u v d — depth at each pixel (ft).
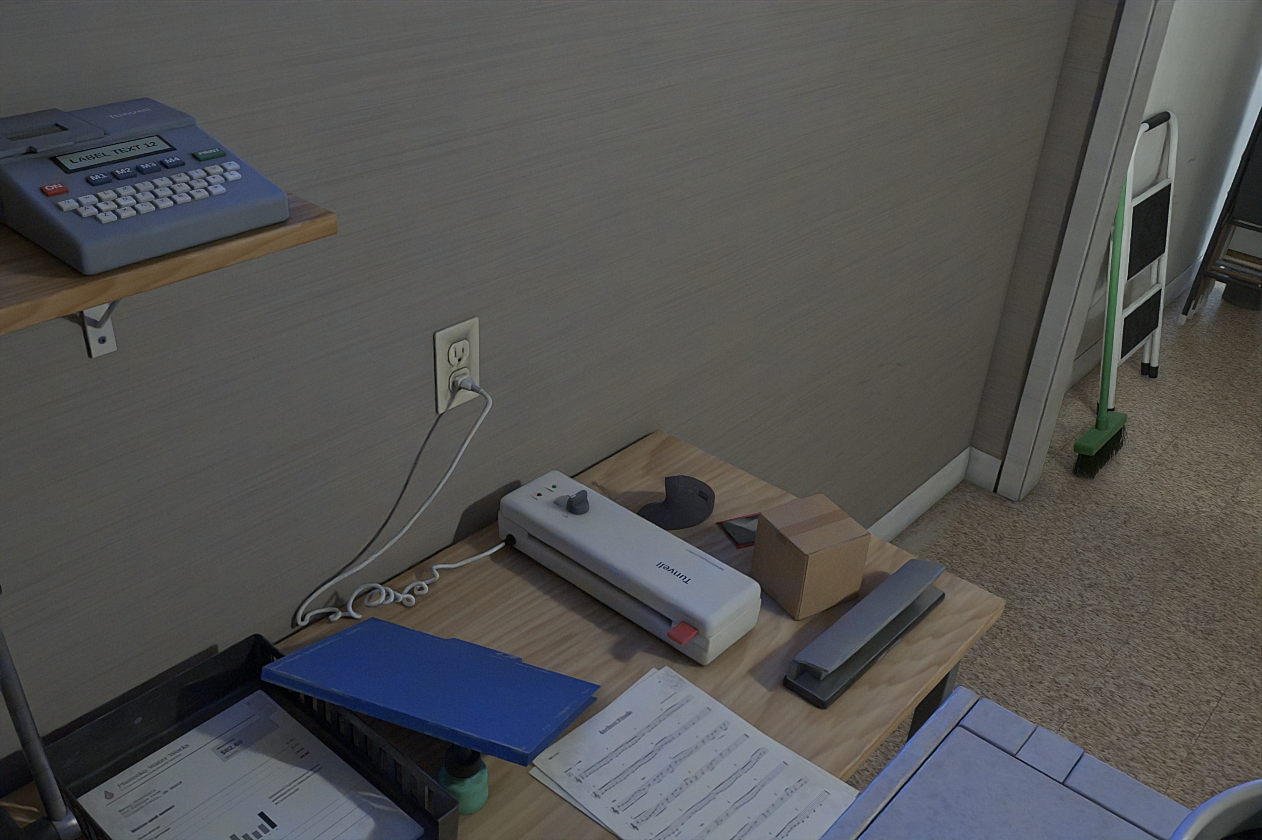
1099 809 1.566
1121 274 10.704
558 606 4.672
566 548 4.693
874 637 4.548
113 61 3.103
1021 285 9.276
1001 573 9.104
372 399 4.351
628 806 3.798
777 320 6.560
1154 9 7.851
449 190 4.242
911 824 1.528
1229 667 8.264
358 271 4.058
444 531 4.985
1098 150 8.423
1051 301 9.102
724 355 6.251
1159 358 12.676
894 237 7.333
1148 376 12.274
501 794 3.818
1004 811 1.555
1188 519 9.917
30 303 2.454
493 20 4.088
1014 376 9.614
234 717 4.011
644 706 4.200
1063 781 1.615
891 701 4.301
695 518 5.172
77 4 2.971
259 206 2.817
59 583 3.601
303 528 4.331
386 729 4.039
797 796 3.873
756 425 6.859
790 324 6.699
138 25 3.118
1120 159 8.502
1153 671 8.187
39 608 3.578
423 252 4.262
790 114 5.832
